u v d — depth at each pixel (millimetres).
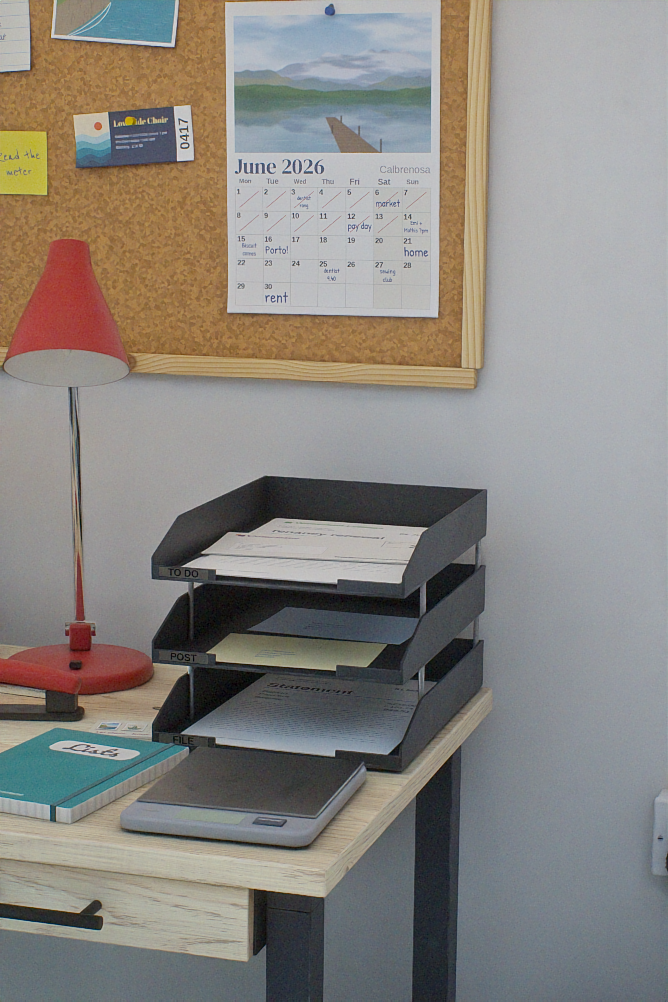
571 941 2371
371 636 2146
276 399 2372
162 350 2392
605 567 2291
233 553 2108
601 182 2227
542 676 2332
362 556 2103
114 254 2390
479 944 2404
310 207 2313
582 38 2209
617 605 2294
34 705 2181
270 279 2340
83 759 1977
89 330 2102
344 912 2447
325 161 2300
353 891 2440
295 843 1774
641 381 2248
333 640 2123
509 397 2293
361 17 2263
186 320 2377
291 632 2155
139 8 2334
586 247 2242
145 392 2417
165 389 2409
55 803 1846
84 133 2377
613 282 2240
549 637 2322
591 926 2361
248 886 1757
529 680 2337
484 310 2279
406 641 2131
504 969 2400
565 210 2242
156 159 2353
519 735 2350
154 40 2331
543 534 2306
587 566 2297
